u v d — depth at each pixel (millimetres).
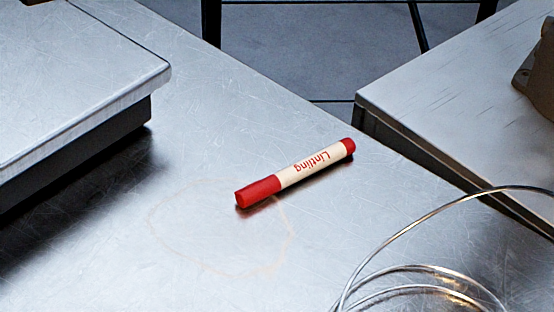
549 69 1195
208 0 1686
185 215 899
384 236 885
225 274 853
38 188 903
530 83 1230
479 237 886
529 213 1112
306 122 987
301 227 891
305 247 875
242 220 896
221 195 917
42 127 861
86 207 904
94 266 857
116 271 853
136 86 906
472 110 1223
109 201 910
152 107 1000
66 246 872
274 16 2608
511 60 1291
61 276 849
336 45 2527
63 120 868
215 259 864
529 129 1201
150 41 1073
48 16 971
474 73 1272
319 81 2429
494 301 828
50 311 823
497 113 1220
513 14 1360
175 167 941
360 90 1246
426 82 1259
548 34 1186
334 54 2502
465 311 829
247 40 2536
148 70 917
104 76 910
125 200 911
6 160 834
